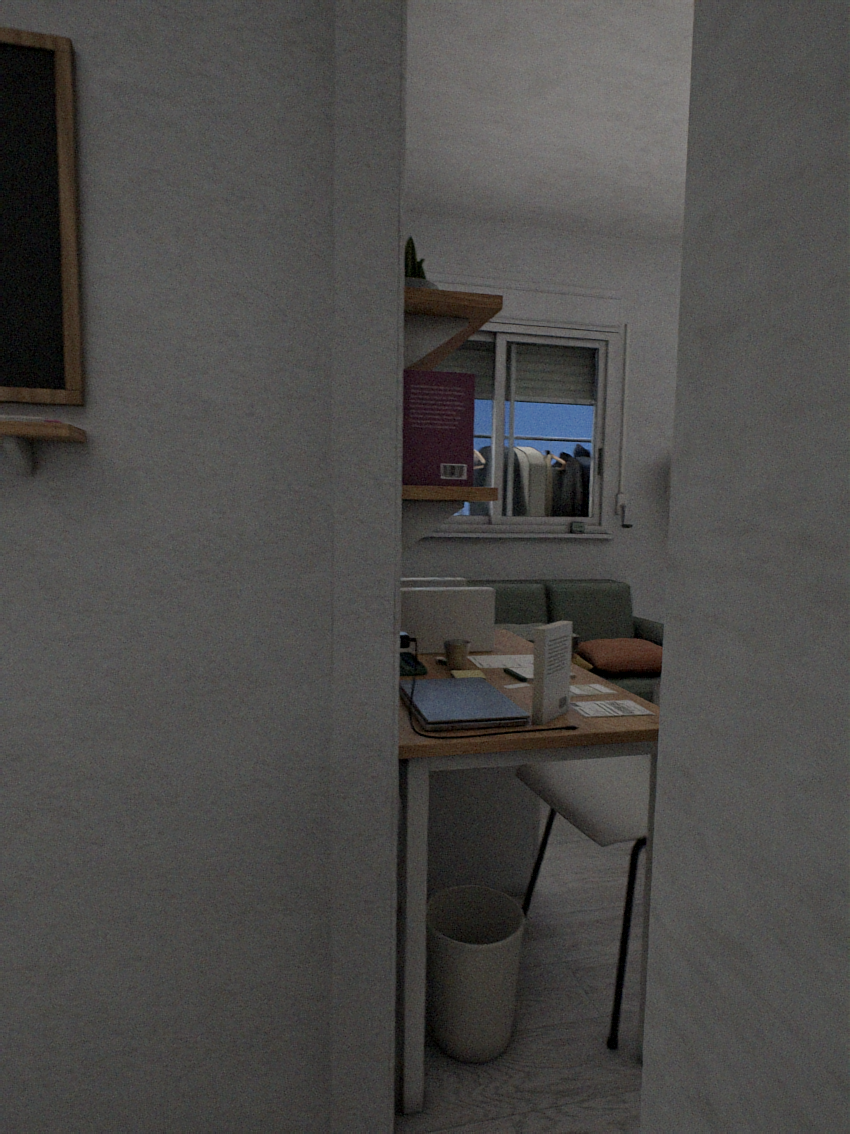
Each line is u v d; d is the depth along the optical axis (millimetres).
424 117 2512
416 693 1420
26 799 1008
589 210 3258
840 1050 119
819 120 123
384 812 1107
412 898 1224
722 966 150
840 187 118
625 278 3593
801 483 127
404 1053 1249
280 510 1054
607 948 1756
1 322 928
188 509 1022
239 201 999
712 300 152
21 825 1010
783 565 132
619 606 3412
